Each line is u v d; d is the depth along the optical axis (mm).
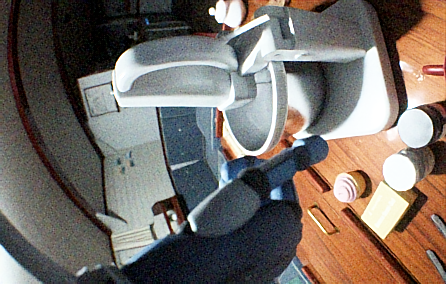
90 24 2586
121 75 201
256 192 104
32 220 637
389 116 332
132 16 4459
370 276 505
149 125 2613
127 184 2194
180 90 282
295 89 342
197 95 302
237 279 85
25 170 667
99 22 3243
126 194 2104
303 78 352
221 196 95
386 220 381
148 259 71
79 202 1307
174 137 2200
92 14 2579
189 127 2224
